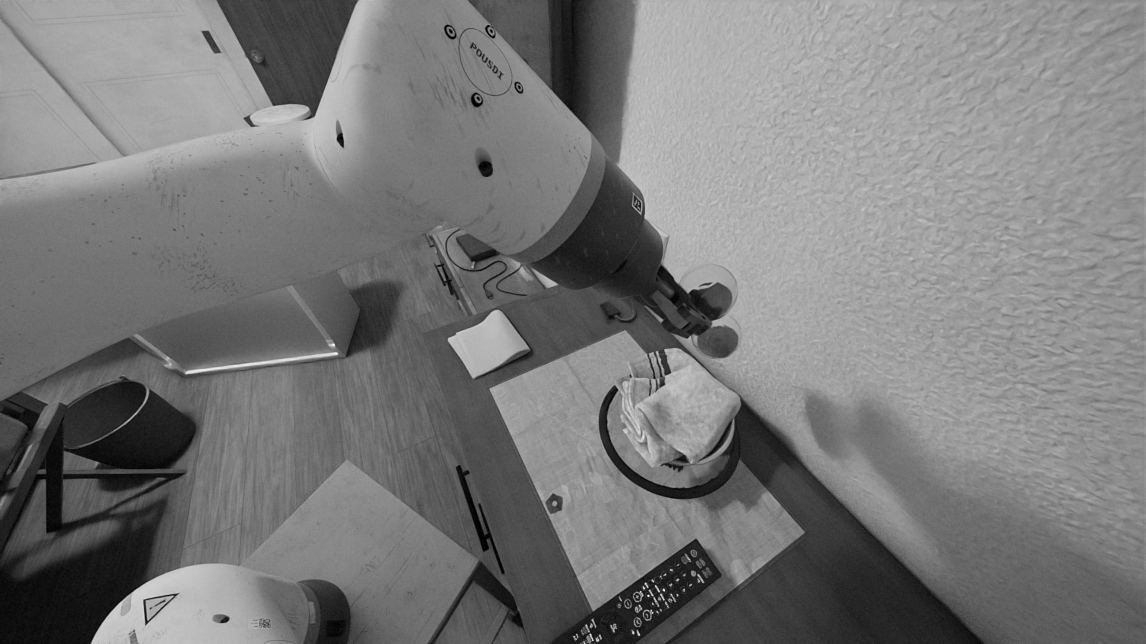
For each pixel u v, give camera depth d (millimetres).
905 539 471
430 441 1515
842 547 496
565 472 569
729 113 477
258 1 2215
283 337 1691
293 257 236
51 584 1189
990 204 300
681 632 436
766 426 622
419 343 1886
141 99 2394
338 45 2498
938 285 348
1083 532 320
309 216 231
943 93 301
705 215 576
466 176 187
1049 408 311
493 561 1219
